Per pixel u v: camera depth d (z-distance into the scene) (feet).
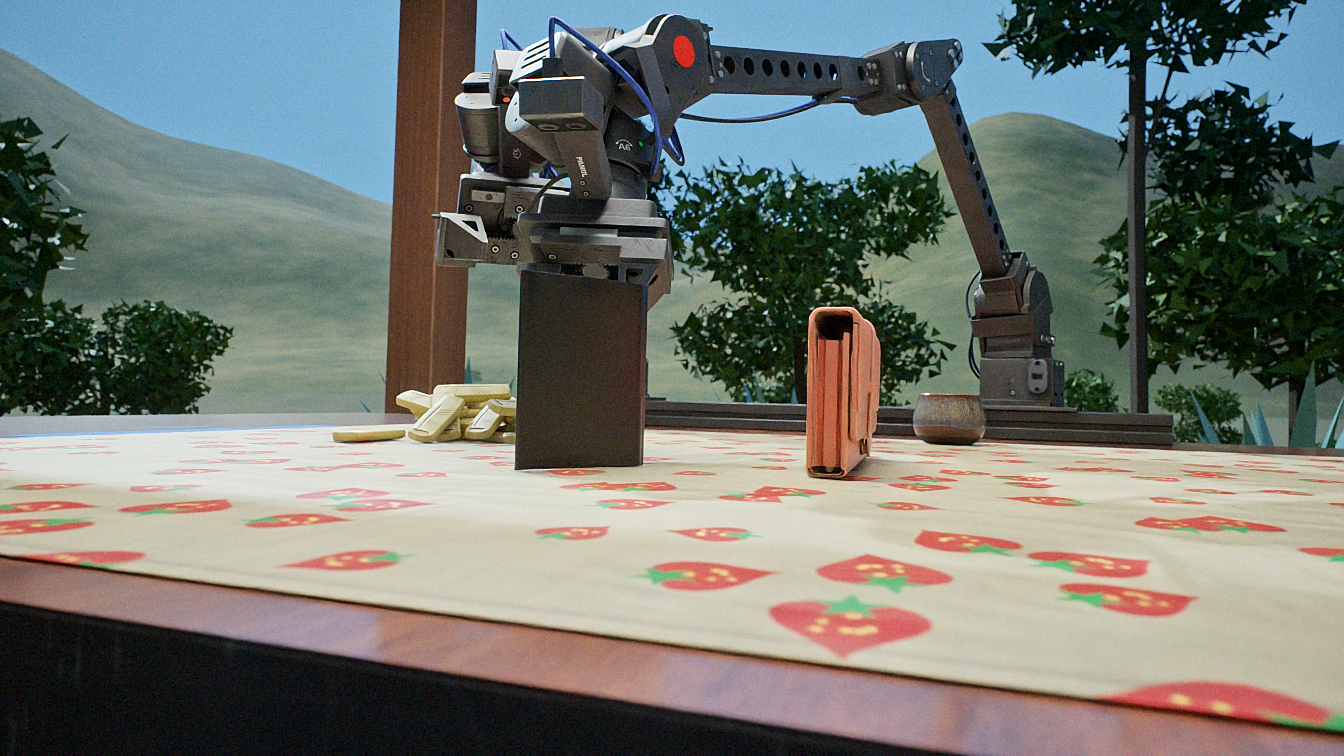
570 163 1.803
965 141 3.407
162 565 0.657
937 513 1.089
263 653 0.479
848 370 1.534
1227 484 1.635
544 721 0.417
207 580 0.611
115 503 0.990
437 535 0.826
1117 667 0.459
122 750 0.513
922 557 0.774
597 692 0.410
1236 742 0.368
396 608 0.559
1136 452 2.767
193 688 0.496
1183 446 3.408
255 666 0.481
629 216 1.850
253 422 3.441
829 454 1.558
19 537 0.759
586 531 0.874
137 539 0.764
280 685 0.474
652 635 0.498
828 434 1.560
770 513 1.049
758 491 1.297
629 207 1.861
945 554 0.793
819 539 0.860
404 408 6.085
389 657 0.456
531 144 1.892
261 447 1.973
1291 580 0.711
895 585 0.652
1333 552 0.861
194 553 0.707
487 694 0.429
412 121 6.167
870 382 1.795
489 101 2.337
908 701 0.409
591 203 1.873
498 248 2.296
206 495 1.083
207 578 0.617
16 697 0.547
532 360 1.555
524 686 0.425
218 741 0.488
